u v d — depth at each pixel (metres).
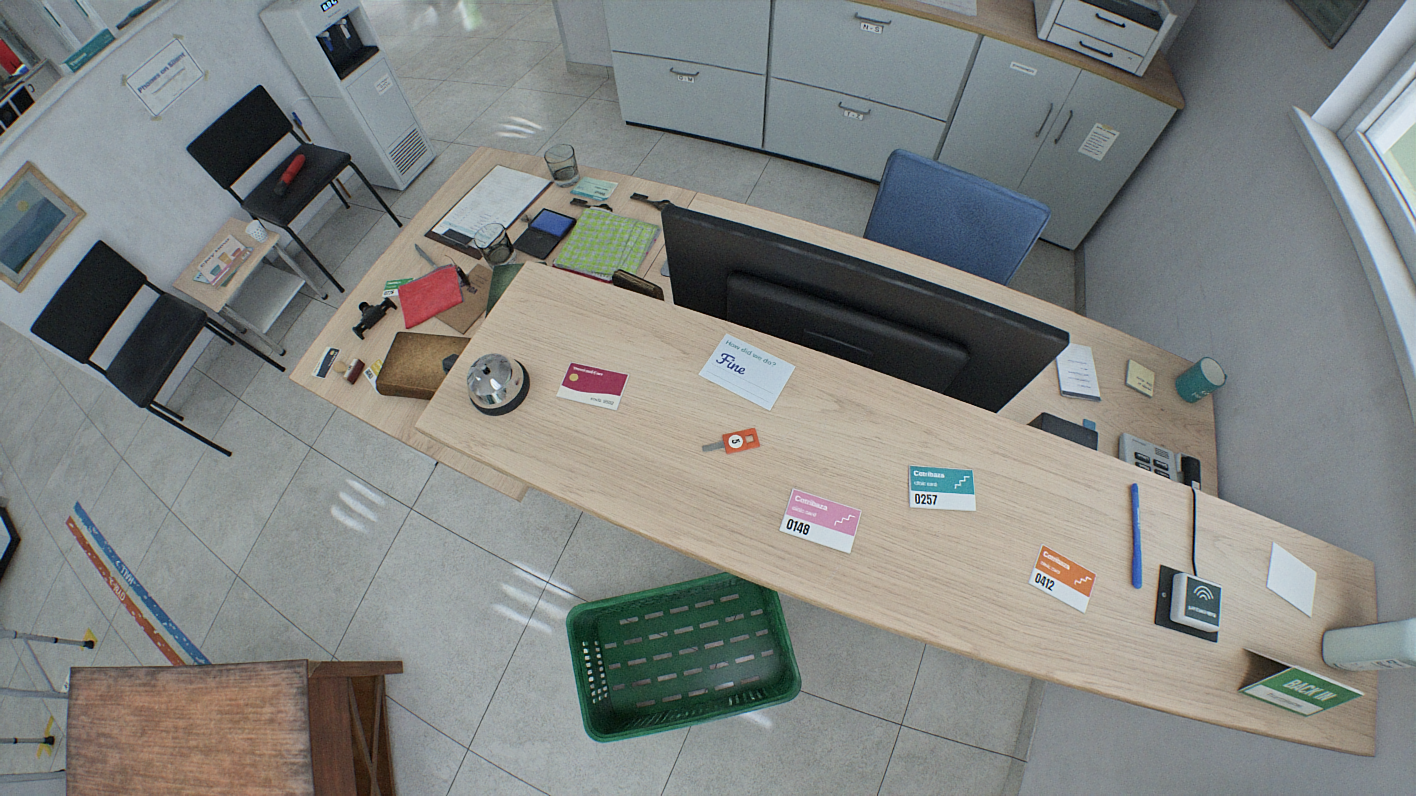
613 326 0.704
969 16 1.539
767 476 0.604
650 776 1.308
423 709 1.378
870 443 0.620
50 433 1.826
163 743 0.887
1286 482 0.740
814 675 1.436
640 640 1.493
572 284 0.740
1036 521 0.568
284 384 1.928
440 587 1.560
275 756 0.913
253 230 1.666
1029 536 0.560
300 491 1.707
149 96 1.318
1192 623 0.477
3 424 1.855
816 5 1.680
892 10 1.590
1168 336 1.304
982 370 0.656
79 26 3.667
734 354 0.679
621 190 1.326
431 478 1.735
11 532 1.511
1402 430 0.505
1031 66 1.541
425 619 1.510
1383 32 0.556
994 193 1.118
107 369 1.428
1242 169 1.058
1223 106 1.166
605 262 1.178
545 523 1.662
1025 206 1.102
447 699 1.397
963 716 1.355
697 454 0.618
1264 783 0.529
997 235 1.194
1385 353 0.564
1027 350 0.586
